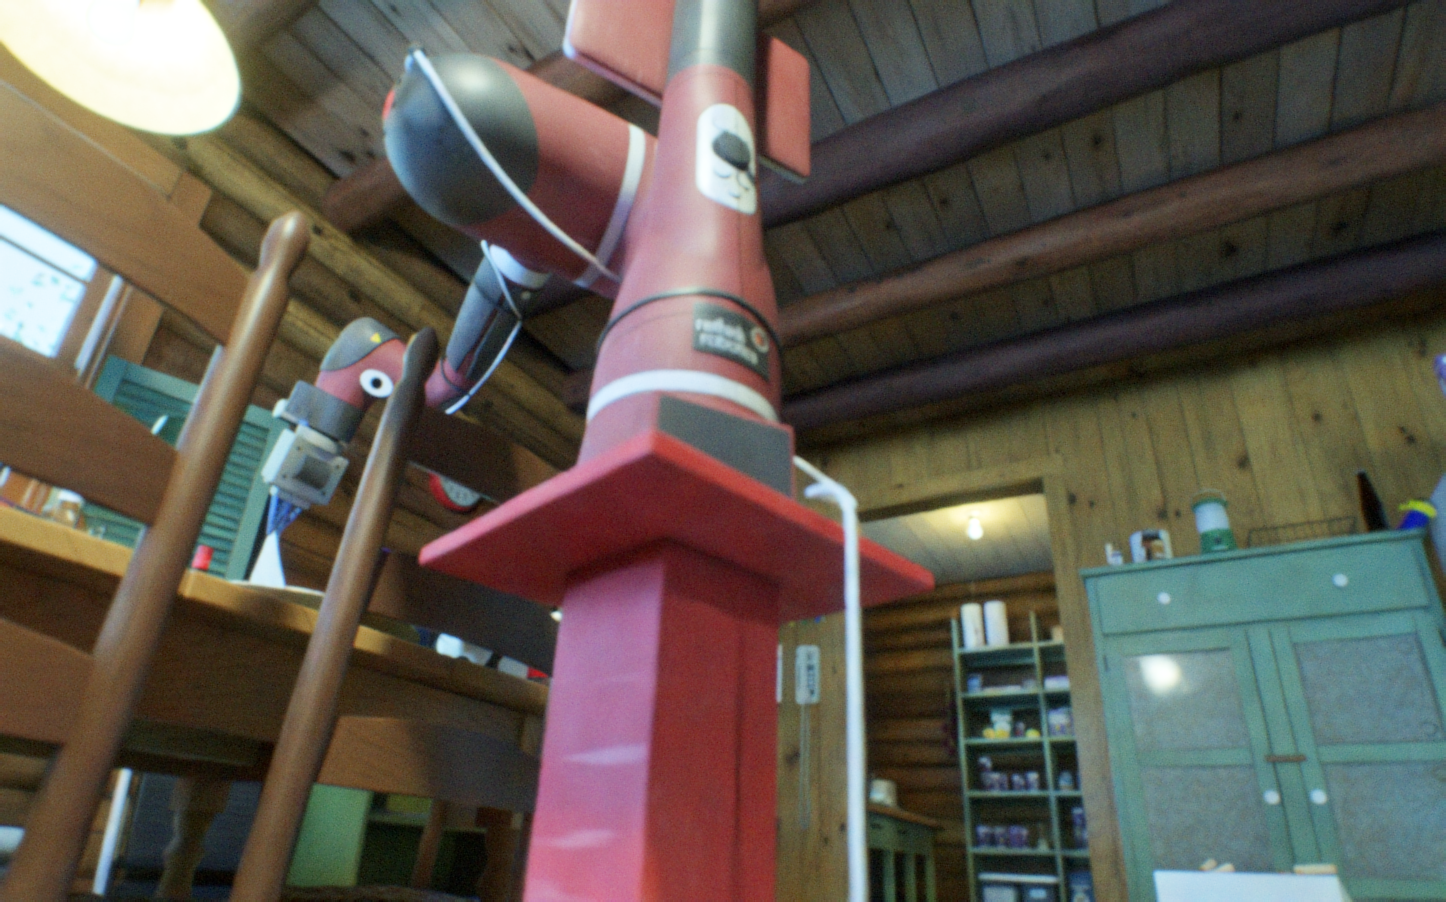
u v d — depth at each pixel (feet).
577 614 1.584
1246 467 9.624
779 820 10.824
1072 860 15.149
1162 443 10.244
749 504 1.307
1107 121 7.242
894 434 12.351
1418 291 8.197
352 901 3.573
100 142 6.254
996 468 11.229
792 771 11.114
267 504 7.163
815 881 10.377
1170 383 10.481
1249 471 9.589
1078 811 15.059
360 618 2.214
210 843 5.927
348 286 8.316
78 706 1.589
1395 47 6.383
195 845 4.445
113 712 1.615
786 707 11.530
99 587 2.084
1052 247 8.115
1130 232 7.790
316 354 7.916
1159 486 10.064
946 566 17.743
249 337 1.930
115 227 1.676
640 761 1.302
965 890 15.965
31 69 3.799
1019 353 9.943
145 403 6.056
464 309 3.736
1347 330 9.608
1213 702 7.774
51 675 1.545
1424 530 7.361
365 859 7.315
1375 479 8.878
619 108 7.440
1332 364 9.554
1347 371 9.440
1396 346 9.276
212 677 2.334
